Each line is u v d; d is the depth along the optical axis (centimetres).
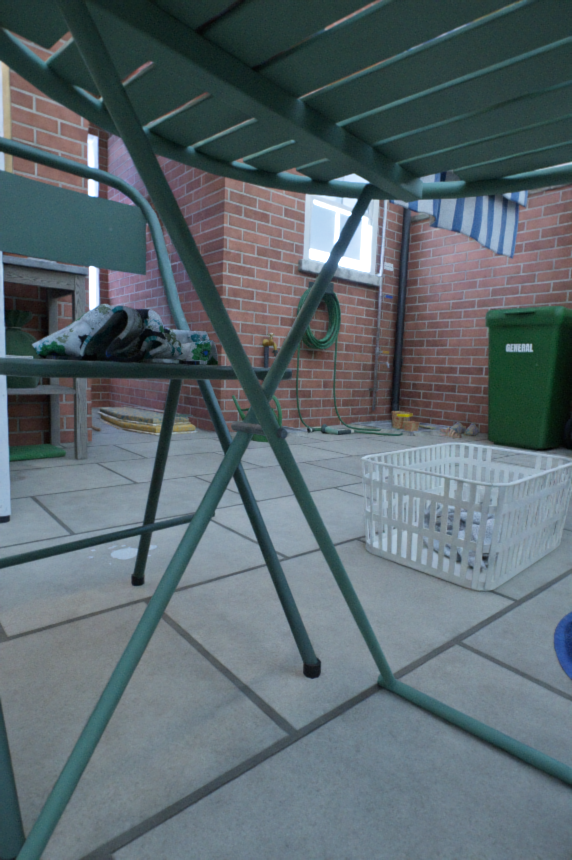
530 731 63.8
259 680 72.1
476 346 388.7
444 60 39.3
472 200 168.1
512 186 61.8
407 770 56.8
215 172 60.1
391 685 69.5
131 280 429.5
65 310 260.1
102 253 87.7
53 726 61.5
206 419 343.9
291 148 56.0
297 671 74.6
